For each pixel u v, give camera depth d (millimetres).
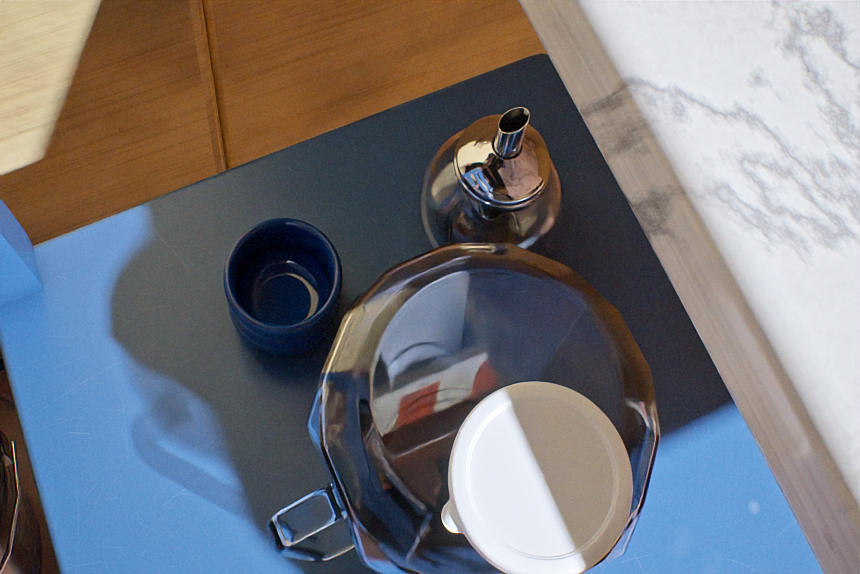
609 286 657
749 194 330
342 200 662
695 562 588
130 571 551
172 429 587
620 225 677
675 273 355
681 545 591
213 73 832
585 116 383
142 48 742
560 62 388
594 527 389
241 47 817
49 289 615
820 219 329
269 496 577
